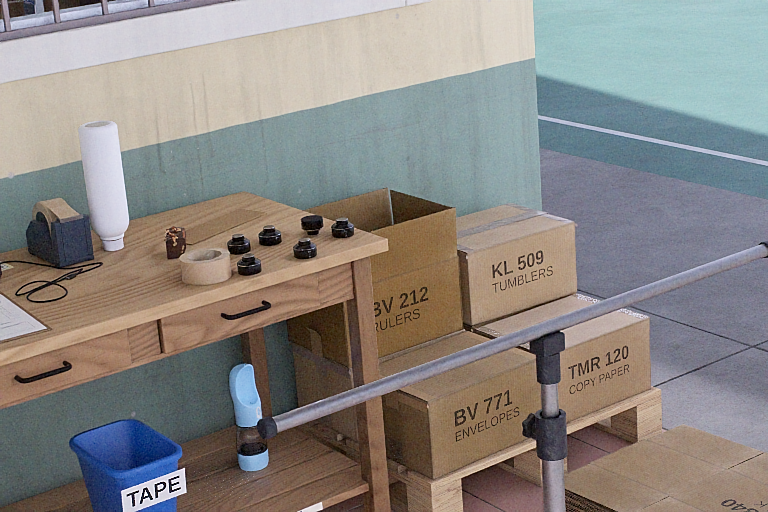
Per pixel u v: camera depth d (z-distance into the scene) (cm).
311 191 399.0
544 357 170.1
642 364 396.2
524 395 373.0
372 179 410.0
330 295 335.4
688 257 538.2
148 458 339.6
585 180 641.7
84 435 338.3
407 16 405.7
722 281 512.3
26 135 348.9
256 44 380.0
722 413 413.6
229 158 382.2
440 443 358.5
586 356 383.2
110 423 342.2
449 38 415.6
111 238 341.6
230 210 367.1
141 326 308.7
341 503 380.2
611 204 606.0
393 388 157.9
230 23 372.1
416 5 406.7
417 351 383.2
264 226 339.5
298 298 328.8
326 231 345.0
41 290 320.1
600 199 613.7
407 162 415.9
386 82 406.1
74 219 332.6
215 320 317.4
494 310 400.2
